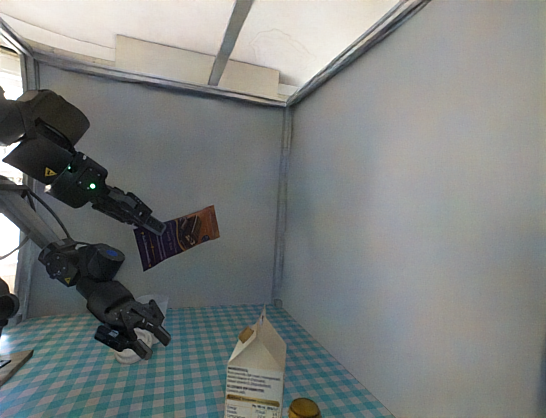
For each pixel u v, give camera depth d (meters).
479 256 0.459
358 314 0.730
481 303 0.454
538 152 0.402
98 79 1.013
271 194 1.221
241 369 0.375
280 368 0.369
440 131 0.535
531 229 0.402
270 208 1.222
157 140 1.078
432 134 0.551
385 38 0.691
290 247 1.145
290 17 1.886
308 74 2.667
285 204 1.210
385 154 0.667
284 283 1.185
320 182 0.943
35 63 0.945
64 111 0.412
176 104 1.093
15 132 0.362
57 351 0.779
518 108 0.426
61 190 0.403
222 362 0.762
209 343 0.859
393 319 0.620
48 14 2.118
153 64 2.297
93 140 1.015
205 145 1.131
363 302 0.713
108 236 1.040
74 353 0.770
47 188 0.411
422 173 0.568
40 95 0.391
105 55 2.455
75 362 0.730
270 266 1.232
